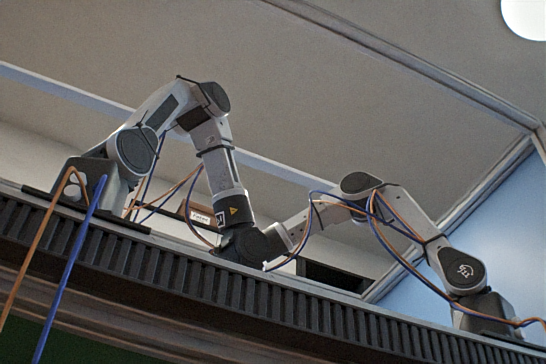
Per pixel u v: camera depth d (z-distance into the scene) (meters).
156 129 0.686
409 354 0.476
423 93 2.438
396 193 0.913
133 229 0.492
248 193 2.934
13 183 1.444
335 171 2.799
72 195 0.487
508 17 2.069
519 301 1.125
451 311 0.724
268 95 2.485
